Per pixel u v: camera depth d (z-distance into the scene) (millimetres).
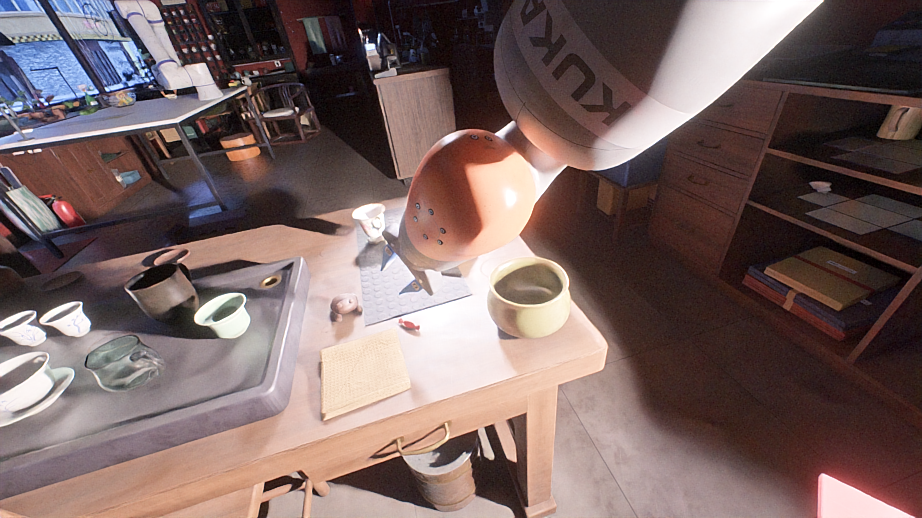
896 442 1047
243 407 511
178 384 560
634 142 213
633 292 1693
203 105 2879
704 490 997
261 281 778
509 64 211
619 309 1611
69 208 3000
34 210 2912
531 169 378
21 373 560
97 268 1000
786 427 1112
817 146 1218
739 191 1396
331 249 942
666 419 1173
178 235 2548
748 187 1359
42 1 3927
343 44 6415
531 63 198
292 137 5313
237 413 513
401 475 1119
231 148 4214
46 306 866
